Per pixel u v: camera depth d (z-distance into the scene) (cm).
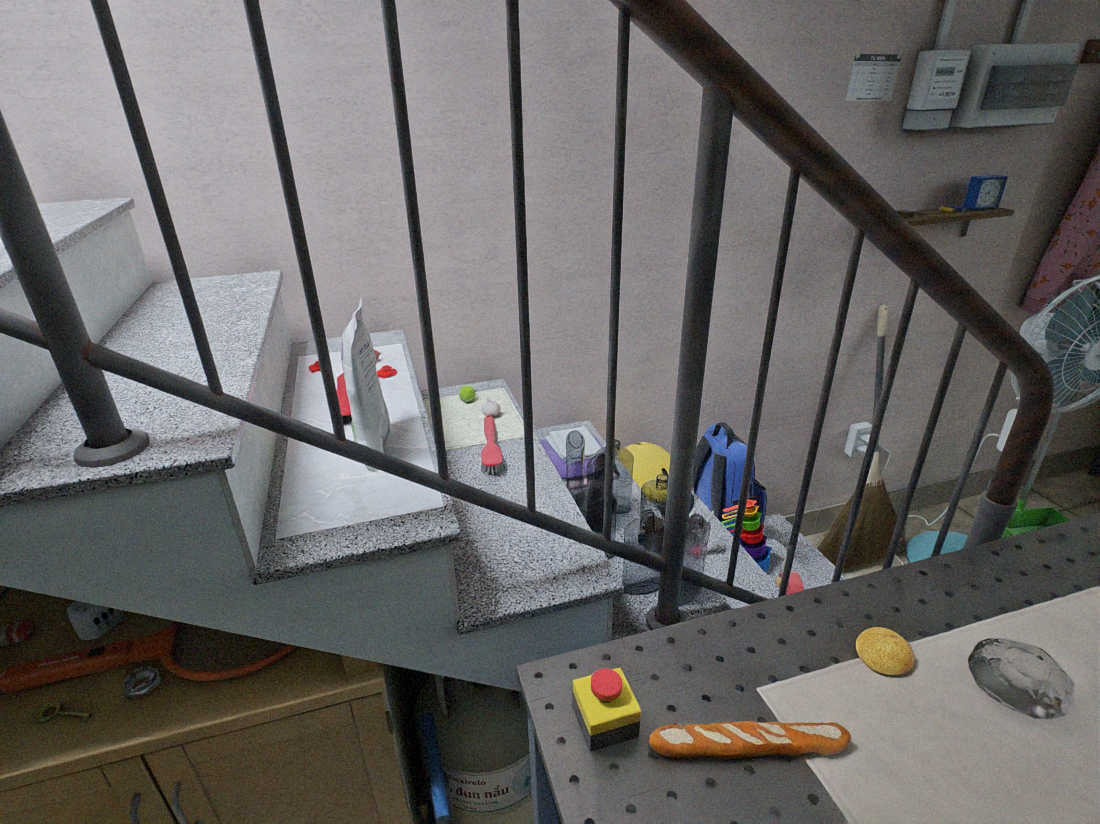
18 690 94.1
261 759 96.6
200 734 89.6
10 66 117.5
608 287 173.9
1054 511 243.5
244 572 81.1
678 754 76.0
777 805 71.7
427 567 89.4
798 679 86.4
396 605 90.9
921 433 240.1
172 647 99.3
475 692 132.7
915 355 220.4
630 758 77.1
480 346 170.8
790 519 239.4
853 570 229.1
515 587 101.7
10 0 113.5
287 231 144.0
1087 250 208.7
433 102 140.7
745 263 183.3
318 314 73.1
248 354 98.9
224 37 124.7
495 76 142.0
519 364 176.7
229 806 99.2
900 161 182.9
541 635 102.6
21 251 60.8
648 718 81.8
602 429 195.4
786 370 206.3
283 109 133.1
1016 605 97.4
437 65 137.6
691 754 76.2
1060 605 97.1
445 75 139.0
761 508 186.8
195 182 134.4
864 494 220.0
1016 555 107.3
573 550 109.3
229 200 137.8
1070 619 94.6
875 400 212.5
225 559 79.4
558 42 142.5
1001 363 112.1
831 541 220.8
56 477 68.8
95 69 121.2
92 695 93.9
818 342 204.8
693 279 84.9
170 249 65.6
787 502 235.8
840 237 188.8
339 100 135.3
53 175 126.8
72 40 118.4
